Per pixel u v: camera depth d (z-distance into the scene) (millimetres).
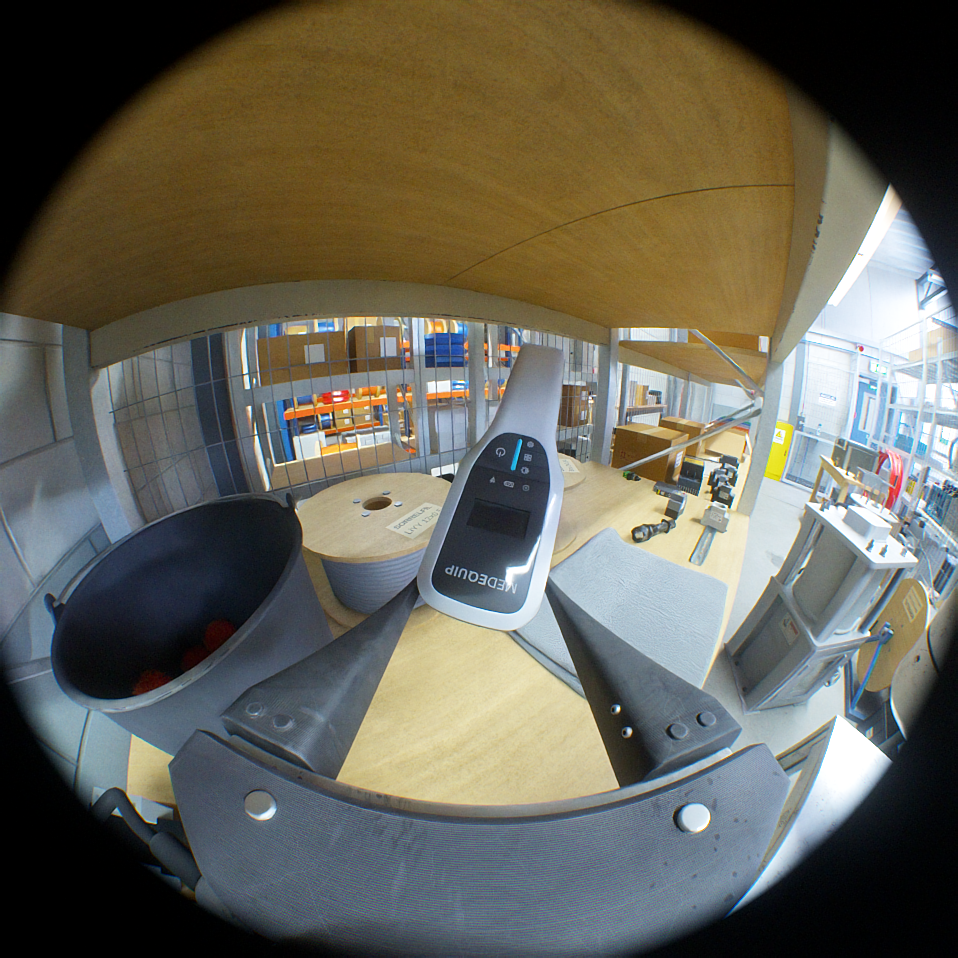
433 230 291
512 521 139
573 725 237
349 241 286
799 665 347
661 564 496
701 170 87
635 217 205
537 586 120
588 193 182
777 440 2583
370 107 69
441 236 311
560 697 279
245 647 109
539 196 203
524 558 126
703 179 96
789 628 498
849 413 1348
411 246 336
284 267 310
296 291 385
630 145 94
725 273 255
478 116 91
